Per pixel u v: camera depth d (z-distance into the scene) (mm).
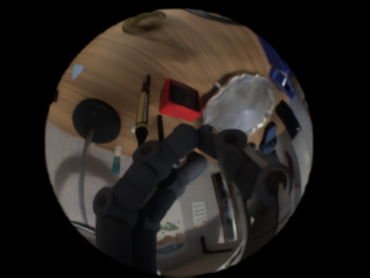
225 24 66
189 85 190
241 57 134
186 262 239
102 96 164
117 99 182
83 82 117
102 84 143
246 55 127
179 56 138
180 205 453
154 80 170
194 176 68
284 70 80
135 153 54
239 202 1086
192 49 128
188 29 91
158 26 73
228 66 156
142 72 151
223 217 611
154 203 54
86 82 121
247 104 225
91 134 188
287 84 126
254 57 125
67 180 158
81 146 252
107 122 203
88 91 140
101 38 53
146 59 132
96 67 108
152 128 273
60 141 174
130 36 84
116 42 83
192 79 180
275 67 109
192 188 584
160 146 53
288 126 212
